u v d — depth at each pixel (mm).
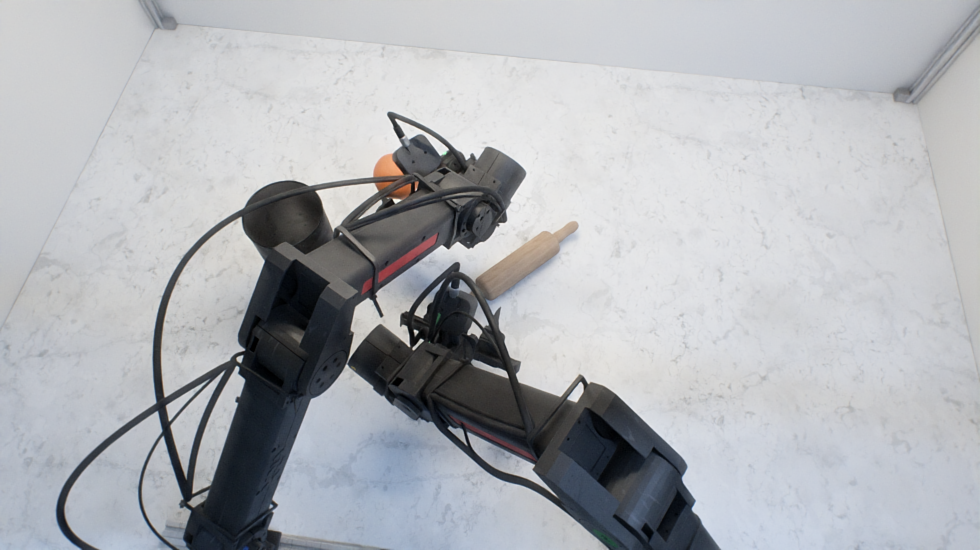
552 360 922
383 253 596
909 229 1022
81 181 1066
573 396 898
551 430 504
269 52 1199
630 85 1161
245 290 974
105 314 956
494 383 584
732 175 1070
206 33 1221
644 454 501
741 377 910
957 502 833
